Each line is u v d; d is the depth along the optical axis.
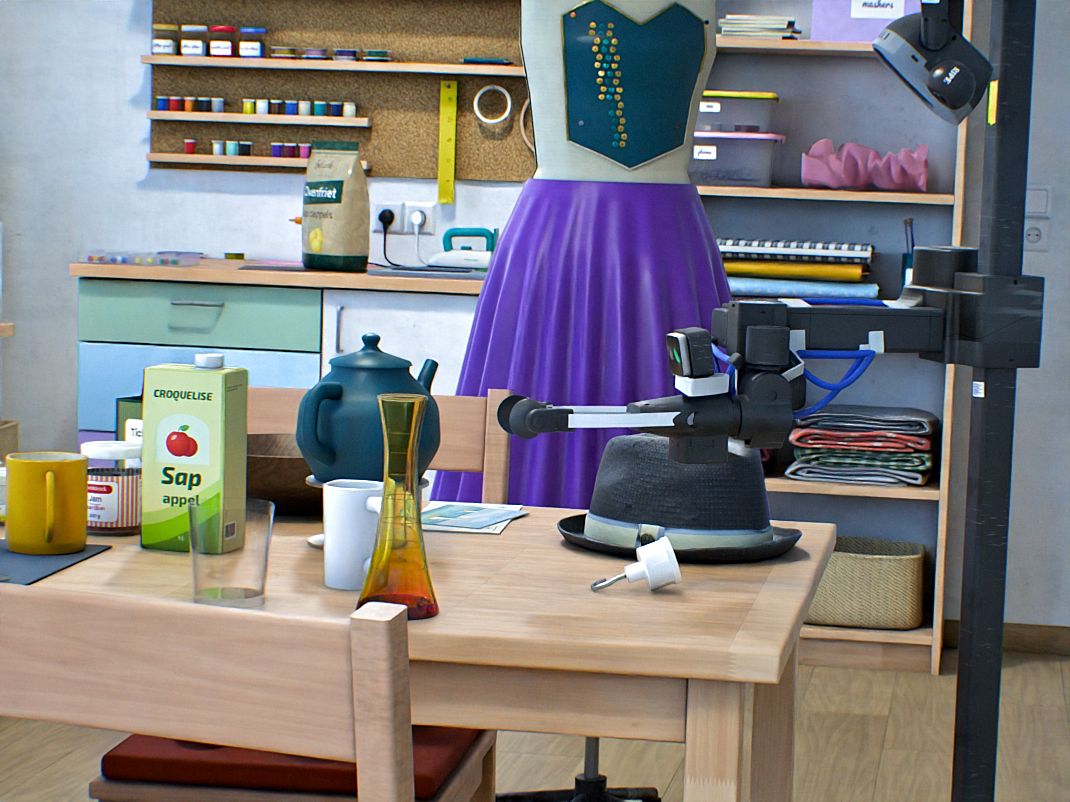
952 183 5.910
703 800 2.180
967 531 2.641
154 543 2.546
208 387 2.514
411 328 5.616
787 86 5.943
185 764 2.865
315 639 1.684
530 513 2.900
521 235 4.021
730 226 5.998
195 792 2.855
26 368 6.316
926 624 5.846
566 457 3.954
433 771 2.858
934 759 4.893
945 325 2.606
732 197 5.990
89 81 6.212
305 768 2.852
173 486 2.535
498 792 4.521
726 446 2.466
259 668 1.705
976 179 5.916
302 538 2.655
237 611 1.708
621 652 2.140
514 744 4.891
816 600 5.770
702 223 4.095
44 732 4.851
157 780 2.871
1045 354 5.936
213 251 6.211
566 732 2.208
